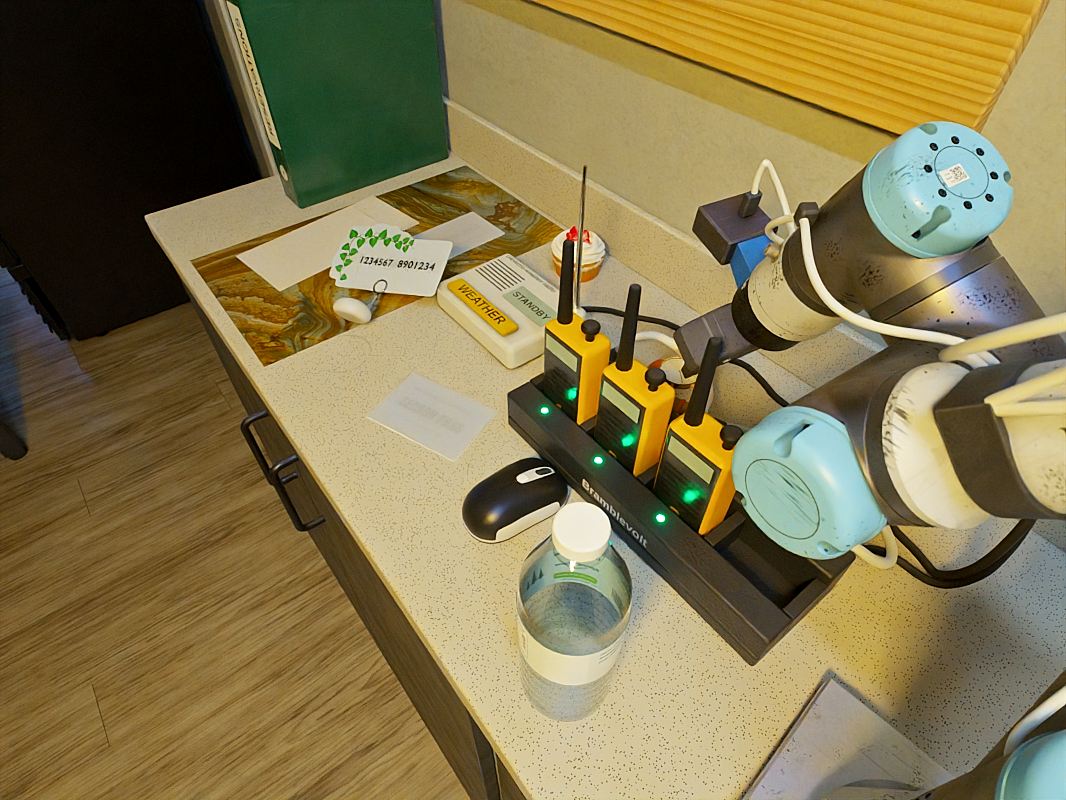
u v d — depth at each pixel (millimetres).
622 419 495
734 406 634
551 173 840
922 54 434
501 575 506
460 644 467
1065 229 431
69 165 1735
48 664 1344
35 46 1551
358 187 938
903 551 520
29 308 2191
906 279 300
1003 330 166
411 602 490
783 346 425
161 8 1660
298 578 1481
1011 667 455
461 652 463
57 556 1523
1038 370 195
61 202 1774
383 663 1344
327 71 814
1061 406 173
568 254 476
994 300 287
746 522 488
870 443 231
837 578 453
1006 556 447
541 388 595
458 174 972
